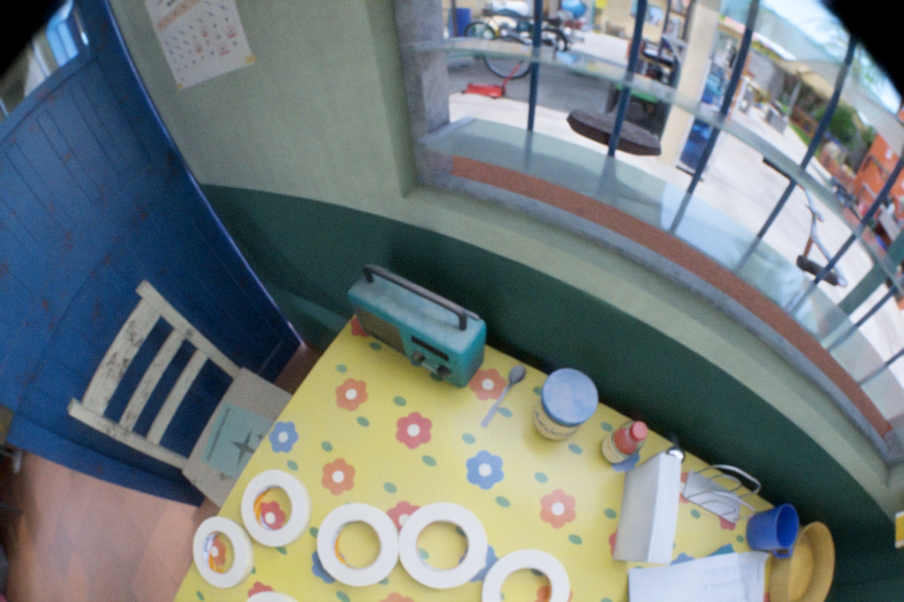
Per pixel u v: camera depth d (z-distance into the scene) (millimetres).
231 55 266
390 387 617
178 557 1196
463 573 472
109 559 1172
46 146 212
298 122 383
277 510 544
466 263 517
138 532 1238
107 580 1122
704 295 355
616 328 454
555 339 560
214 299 1000
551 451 557
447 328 508
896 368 1239
